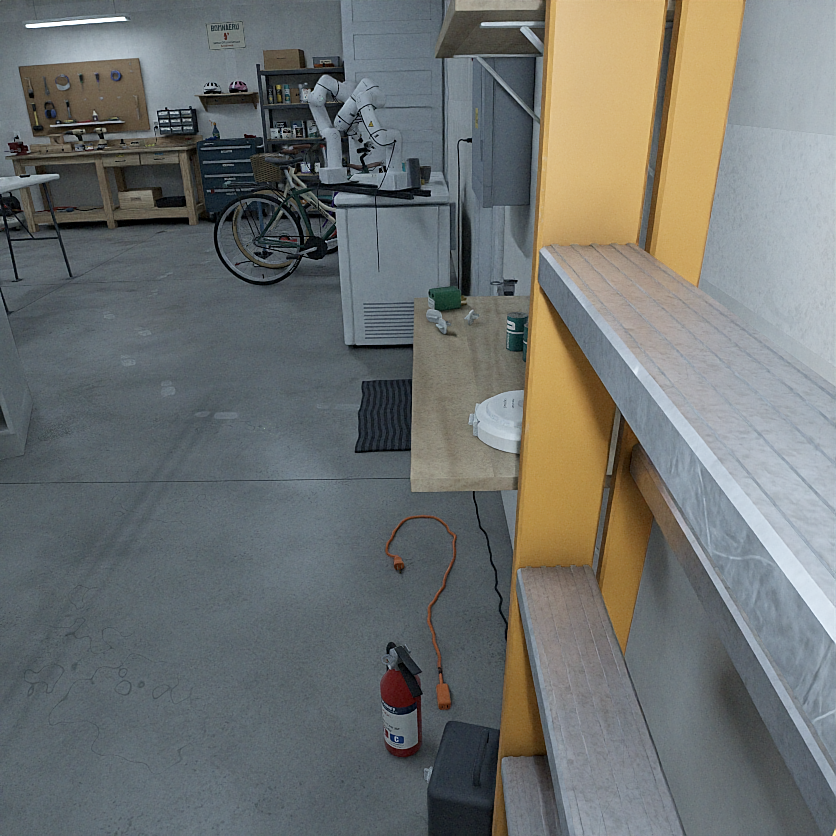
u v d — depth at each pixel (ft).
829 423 0.681
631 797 1.309
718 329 0.948
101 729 4.889
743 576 0.551
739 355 0.862
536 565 1.985
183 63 24.319
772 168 1.594
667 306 1.050
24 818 4.225
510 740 2.421
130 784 4.474
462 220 13.947
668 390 0.766
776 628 0.496
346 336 12.085
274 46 24.084
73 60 24.214
